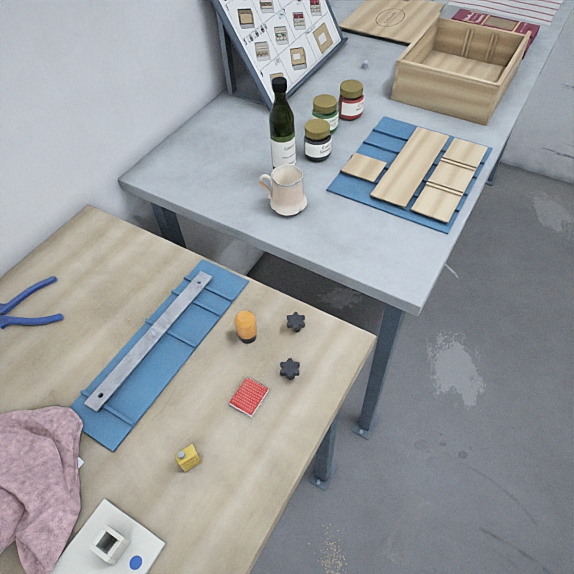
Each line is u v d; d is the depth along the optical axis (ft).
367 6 5.482
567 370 5.719
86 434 2.559
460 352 5.909
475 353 5.894
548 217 7.270
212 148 4.044
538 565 4.509
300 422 2.564
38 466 2.312
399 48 4.983
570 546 4.596
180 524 2.276
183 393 2.686
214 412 2.613
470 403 5.503
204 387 2.705
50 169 3.258
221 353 2.835
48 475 2.280
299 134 4.127
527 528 4.702
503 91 4.242
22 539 2.183
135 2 3.328
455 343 5.988
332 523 4.781
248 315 2.719
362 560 4.577
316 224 3.461
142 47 3.537
